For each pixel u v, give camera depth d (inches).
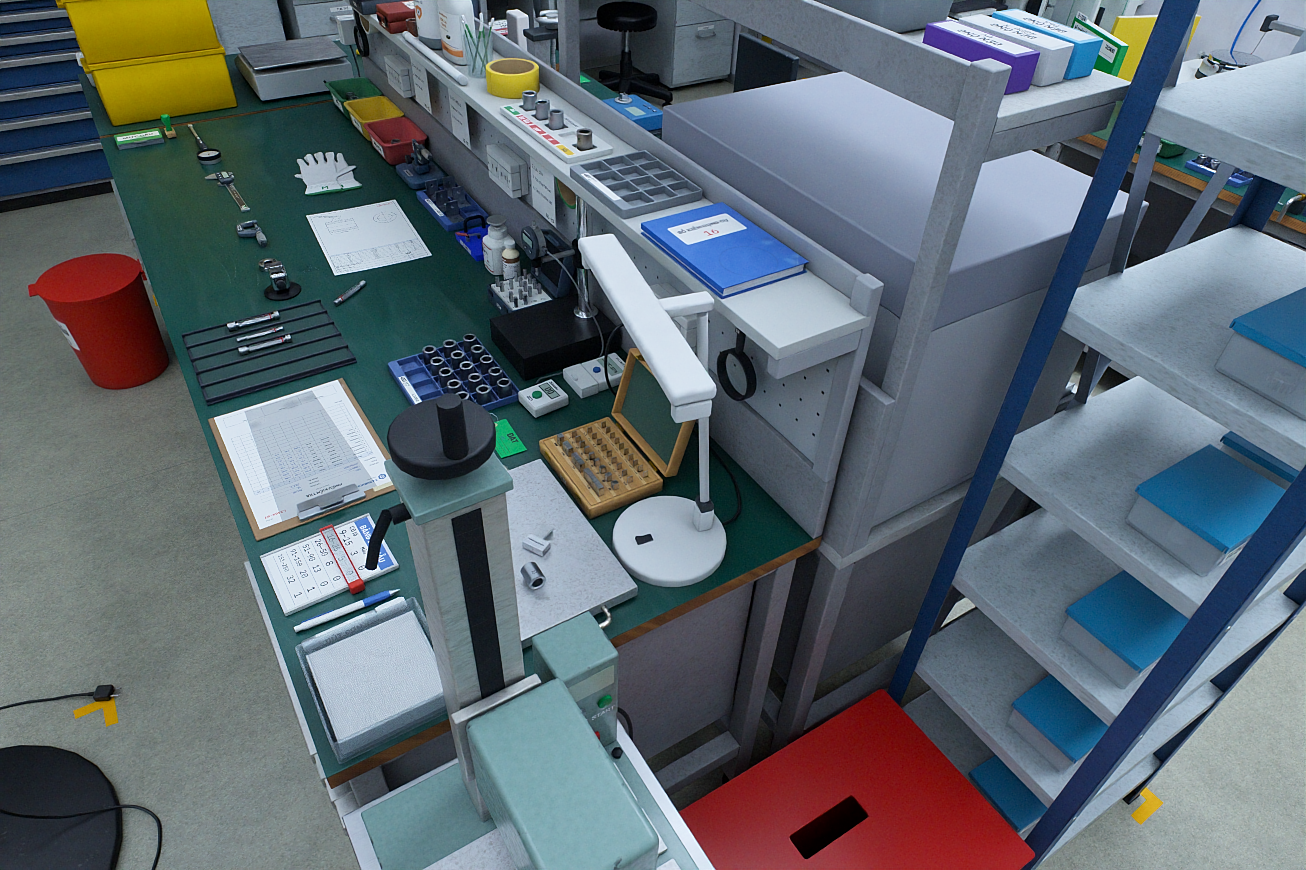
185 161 86.29
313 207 79.86
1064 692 58.49
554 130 54.95
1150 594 52.09
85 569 86.38
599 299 65.13
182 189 81.63
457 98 74.37
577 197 57.78
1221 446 51.16
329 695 40.44
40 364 111.28
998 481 56.65
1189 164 96.10
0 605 82.72
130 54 89.23
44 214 141.47
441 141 84.52
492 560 27.95
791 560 50.71
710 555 48.52
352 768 39.26
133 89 91.05
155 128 92.57
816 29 40.44
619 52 207.41
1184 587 42.77
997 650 64.12
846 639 65.25
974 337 45.27
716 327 52.68
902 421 44.77
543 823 28.72
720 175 52.44
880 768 58.92
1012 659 63.56
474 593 28.36
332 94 97.34
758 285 41.87
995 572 56.47
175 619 82.25
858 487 47.02
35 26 128.47
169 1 88.38
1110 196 38.85
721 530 50.04
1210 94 37.25
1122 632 49.85
